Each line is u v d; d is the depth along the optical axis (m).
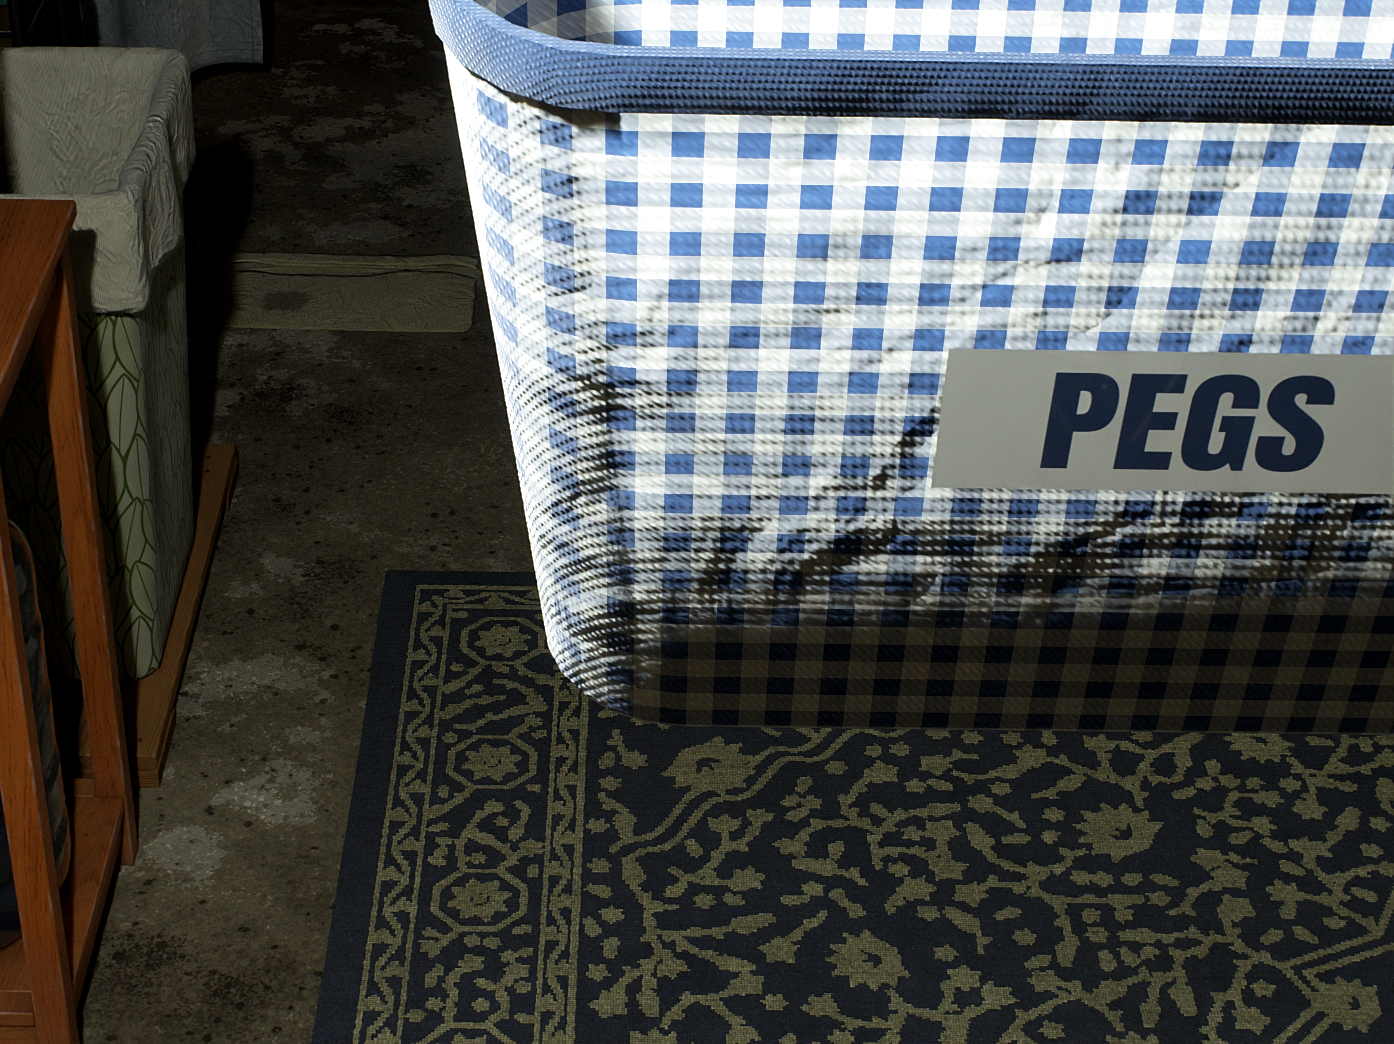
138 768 2.753
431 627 3.004
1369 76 0.472
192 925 2.592
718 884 2.654
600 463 0.550
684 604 0.580
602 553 0.572
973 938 2.598
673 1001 2.514
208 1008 2.497
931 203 0.495
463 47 0.483
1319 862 2.707
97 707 2.551
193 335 3.553
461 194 3.922
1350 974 2.570
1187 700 0.605
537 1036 2.470
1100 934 2.607
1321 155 0.486
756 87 0.472
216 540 3.148
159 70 2.776
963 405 0.534
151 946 2.565
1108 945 2.595
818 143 0.484
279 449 3.320
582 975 2.540
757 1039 2.475
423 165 3.999
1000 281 0.509
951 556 0.568
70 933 2.446
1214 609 0.582
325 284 3.666
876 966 2.561
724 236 0.501
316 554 3.130
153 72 2.782
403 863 2.668
